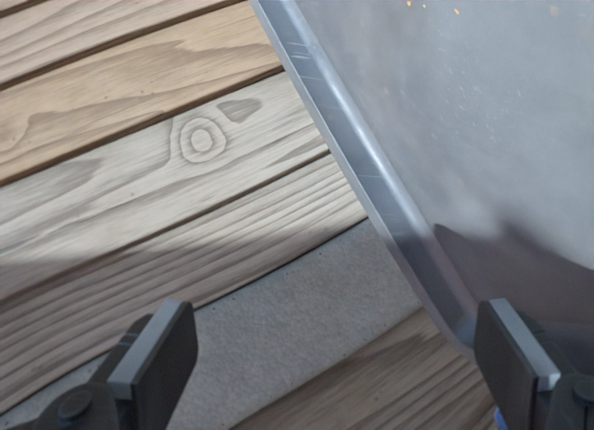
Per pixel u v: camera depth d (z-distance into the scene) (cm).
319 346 29.9
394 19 17.5
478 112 15.1
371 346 32.3
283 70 44.8
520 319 9.1
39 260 27.9
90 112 36.1
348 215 37.6
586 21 10.1
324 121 23.7
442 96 16.6
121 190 33.6
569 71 11.1
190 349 9.5
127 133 36.9
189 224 34.2
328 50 24.1
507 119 13.9
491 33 13.2
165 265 31.5
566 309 13.9
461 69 15.1
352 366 30.9
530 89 12.6
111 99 37.4
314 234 35.9
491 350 9.1
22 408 22.7
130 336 8.4
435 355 32.4
